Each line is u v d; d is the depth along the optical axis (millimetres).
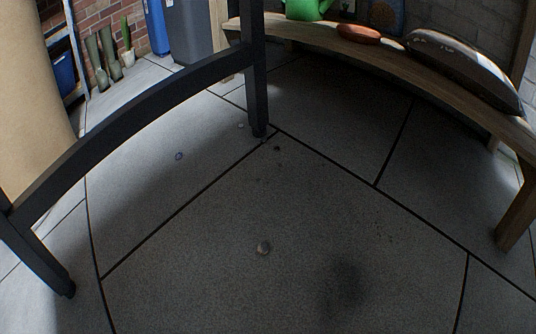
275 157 562
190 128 672
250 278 352
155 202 466
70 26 731
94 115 863
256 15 443
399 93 818
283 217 439
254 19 444
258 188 494
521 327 151
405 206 435
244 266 368
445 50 366
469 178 466
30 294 210
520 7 277
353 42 506
